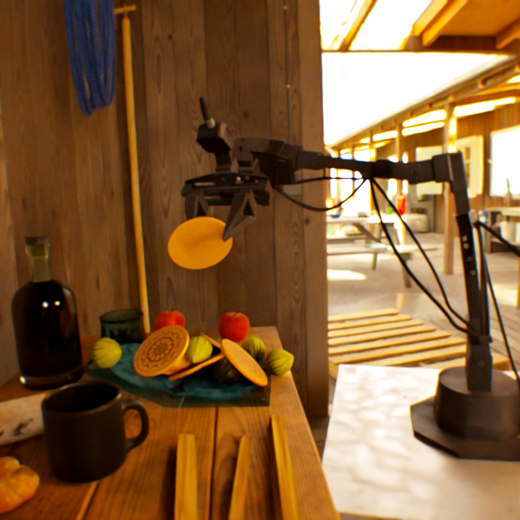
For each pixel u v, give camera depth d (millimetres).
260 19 1778
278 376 739
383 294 4396
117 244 1605
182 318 944
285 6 1765
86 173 1283
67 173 1129
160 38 1768
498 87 4755
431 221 10212
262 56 1800
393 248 705
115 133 1635
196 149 1838
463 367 736
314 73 1820
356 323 3057
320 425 1951
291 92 1826
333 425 726
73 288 1139
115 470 477
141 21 1762
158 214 1867
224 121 1828
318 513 409
